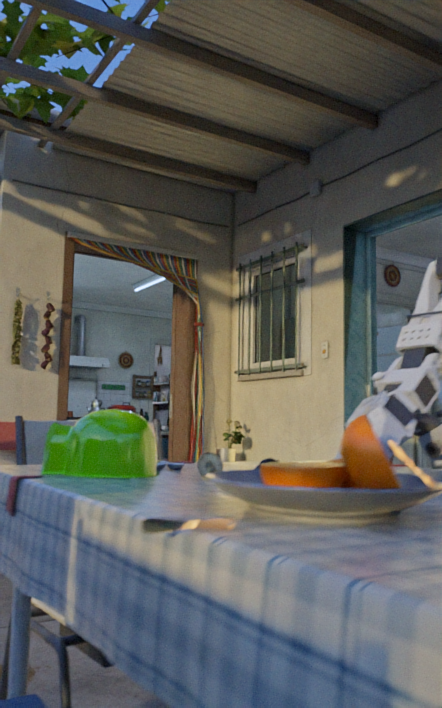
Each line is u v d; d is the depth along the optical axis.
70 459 0.841
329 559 0.333
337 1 2.760
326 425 3.908
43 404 4.098
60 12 2.735
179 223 4.758
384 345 6.685
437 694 0.239
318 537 0.399
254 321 4.728
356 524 0.457
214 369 4.811
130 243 4.478
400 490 0.449
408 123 3.515
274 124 3.894
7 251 4.060
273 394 4.399
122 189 4.531
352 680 0.274
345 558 0.336
